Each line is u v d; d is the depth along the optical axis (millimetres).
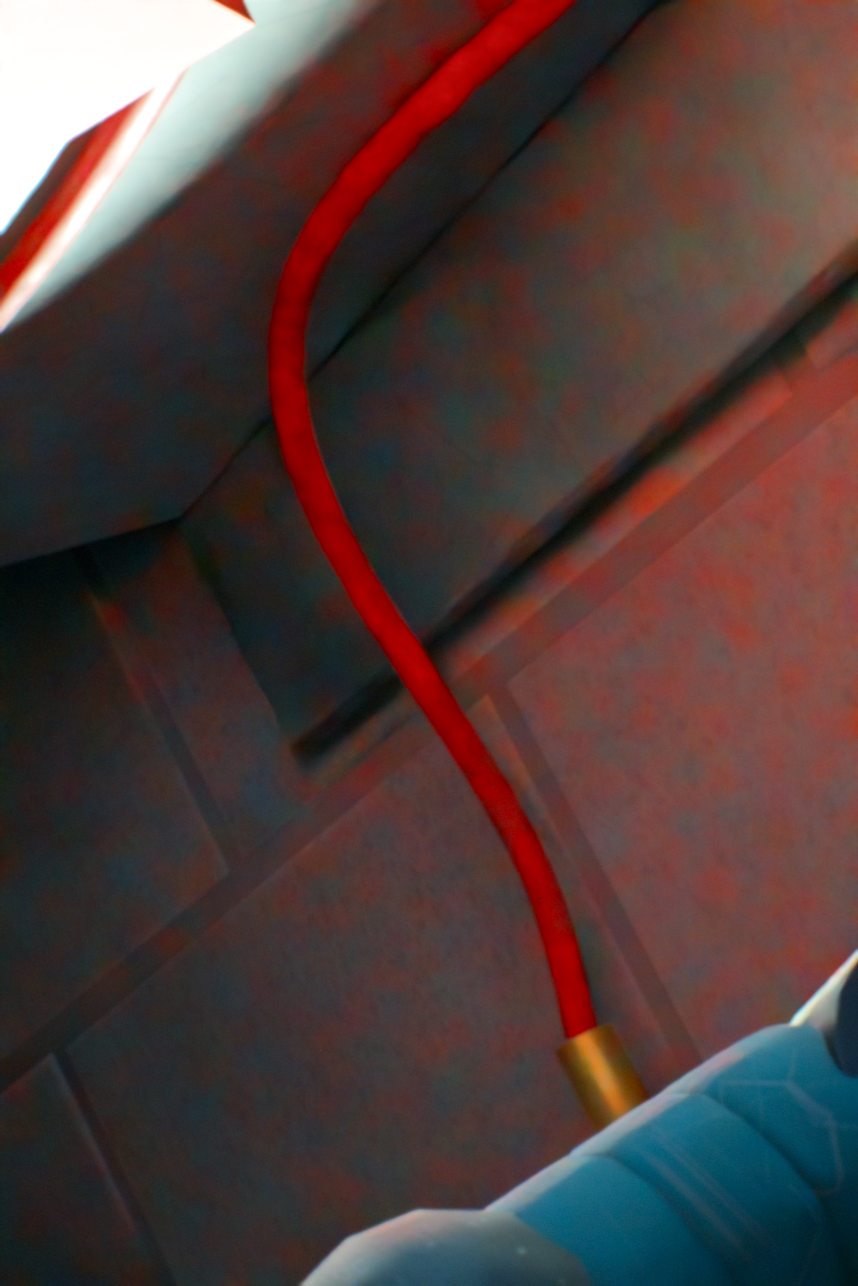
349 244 974
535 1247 161
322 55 826
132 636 1259
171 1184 1352
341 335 1055
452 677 1099
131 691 1269
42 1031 1409
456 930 1137
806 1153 167
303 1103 1251
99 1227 1412
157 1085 1339
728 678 987
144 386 1009
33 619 1315
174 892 1285
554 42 895
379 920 1174
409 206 967
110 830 1312
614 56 918
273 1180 1285
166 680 1246
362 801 1163
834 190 864
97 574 1267
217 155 856
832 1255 165
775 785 983
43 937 1382
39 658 1320
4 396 956
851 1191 167
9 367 935
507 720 1083
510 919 1110
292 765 1192
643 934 1055
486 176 974
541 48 895
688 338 925
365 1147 1224
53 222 825
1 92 582
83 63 585
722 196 899
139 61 596
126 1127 1370
